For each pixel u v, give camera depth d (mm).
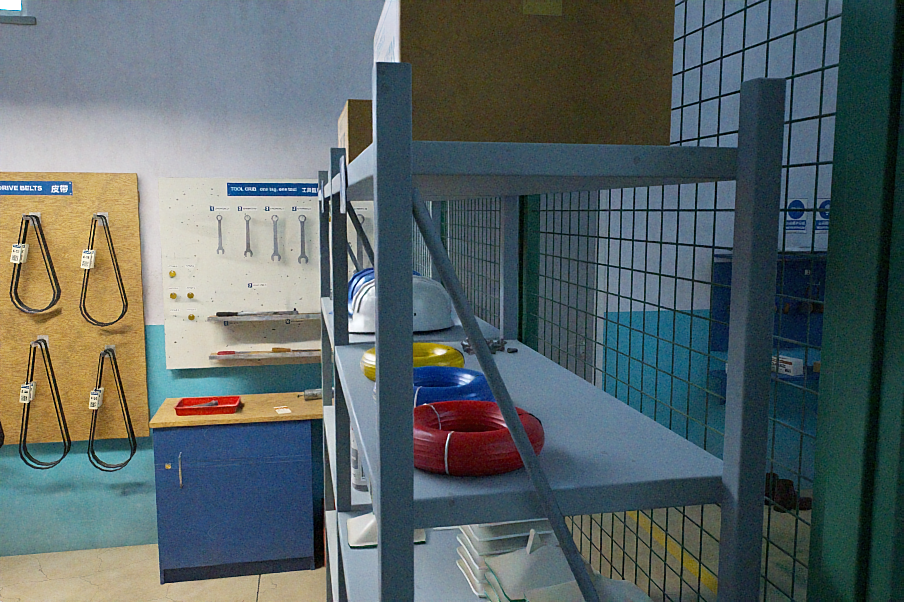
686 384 4595
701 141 4427
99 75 3731
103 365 3843
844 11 742
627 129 916
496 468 857
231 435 3576
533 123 894
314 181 3949
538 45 884
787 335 4677
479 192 1462
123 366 3863
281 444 3630
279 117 3928
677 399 4594
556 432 1041
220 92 3855
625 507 851
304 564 3754
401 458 753
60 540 3954
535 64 886
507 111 887
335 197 1674
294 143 3959
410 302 737
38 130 3704
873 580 721
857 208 717
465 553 1462
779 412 4751
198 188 3836
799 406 4776
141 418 3912
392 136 714
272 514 3661
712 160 823
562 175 791
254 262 3935
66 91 3709
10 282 3709
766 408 832
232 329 3952
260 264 3943
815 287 4678
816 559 801
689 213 4465
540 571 1185
